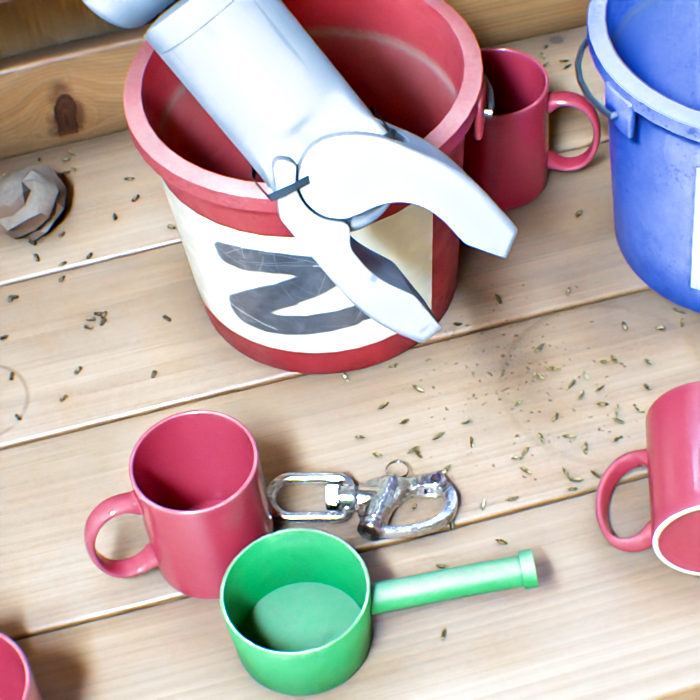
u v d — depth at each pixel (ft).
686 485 3.318
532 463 3.700
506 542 3.563
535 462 3.701
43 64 4.314
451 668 3.377
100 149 4.508
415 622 3.456
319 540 3.412
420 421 3.804
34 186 4.237
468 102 3.513
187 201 3.587
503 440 3.748
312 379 3.912
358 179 2.719
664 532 3.353
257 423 3.839
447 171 2.737
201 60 2.668
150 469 3.499
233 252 3.619
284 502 3.686
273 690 3.365
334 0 3.896
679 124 3.441
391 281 2.823
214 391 3.913
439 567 3.538
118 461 3.800
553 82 4.535
